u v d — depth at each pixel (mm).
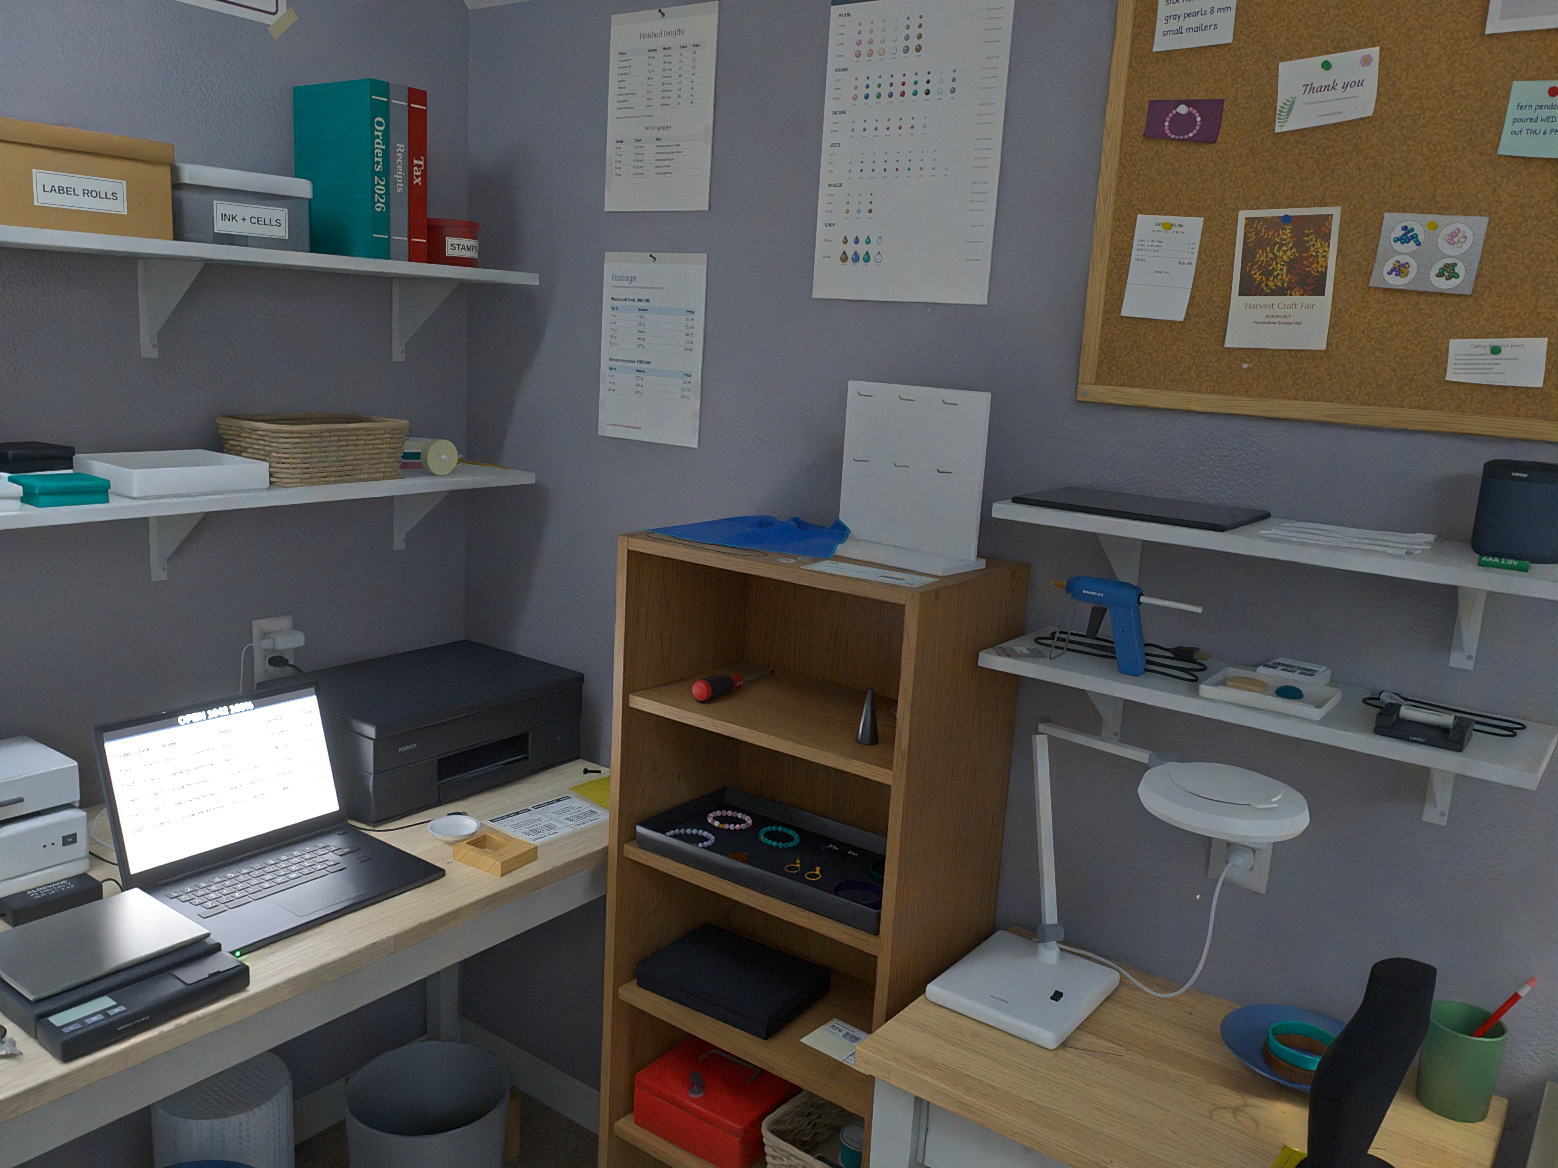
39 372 1702
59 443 1738
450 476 2027
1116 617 1426
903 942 1533
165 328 1830
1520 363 1291
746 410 1912
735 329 1904
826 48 1747
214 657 1977
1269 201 1417
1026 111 1585
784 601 1880
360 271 1866
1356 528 1416
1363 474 1405
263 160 1907
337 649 2158
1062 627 1646
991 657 1489
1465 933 1403
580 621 2188
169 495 1655
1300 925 1511
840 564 1562
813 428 1842
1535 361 1283
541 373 2167
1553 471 1206
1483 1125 1328
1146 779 1277
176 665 1929
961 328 1678
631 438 2052
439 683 2009
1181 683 1406
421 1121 2084
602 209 2034
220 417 1851
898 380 1746
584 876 1839
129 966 1340
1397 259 1346
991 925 1744
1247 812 1197
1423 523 1375
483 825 1856
